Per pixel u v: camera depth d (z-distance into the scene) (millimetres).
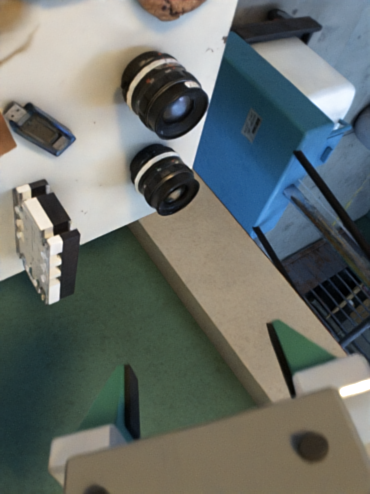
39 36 309
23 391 794
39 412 781
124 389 148
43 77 340
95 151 446
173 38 386
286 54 1361
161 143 500
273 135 1184
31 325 867
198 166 1515
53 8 298
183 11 350
